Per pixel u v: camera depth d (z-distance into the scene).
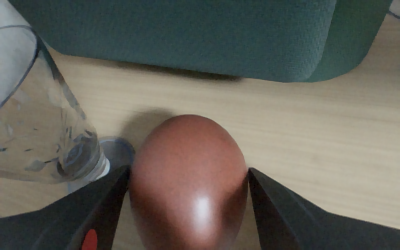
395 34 0.176
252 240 0.125
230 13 0.096
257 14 0.092
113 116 0.194
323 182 0.133
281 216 0.073
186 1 0.098
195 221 0.087
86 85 0.222
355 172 0.132
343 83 0.163
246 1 0.089
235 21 0.098
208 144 0.099
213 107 0.177
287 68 0.110
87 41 0.150
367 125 0.144
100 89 0.215
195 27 0.109
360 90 0.158
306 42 0.097
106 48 0.149
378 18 0.128
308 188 0.133
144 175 0.096
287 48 0.101
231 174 0.098
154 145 0.100
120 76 0.218
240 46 0.109
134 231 0.141
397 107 0.146
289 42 0.098
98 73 0.228
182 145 0.097
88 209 0.072
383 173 0.128
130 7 0.112
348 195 0.126
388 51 0.169
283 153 0.147
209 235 0.089
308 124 0.153
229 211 0.094
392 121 0.142
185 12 0.103
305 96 0.165
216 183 0.092
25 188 0.175
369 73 0.163
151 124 0.181
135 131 0.181
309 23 0.089
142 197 0.094
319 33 0.095
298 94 0.167
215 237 0.090
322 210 0.077
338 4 0.113
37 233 0.059
